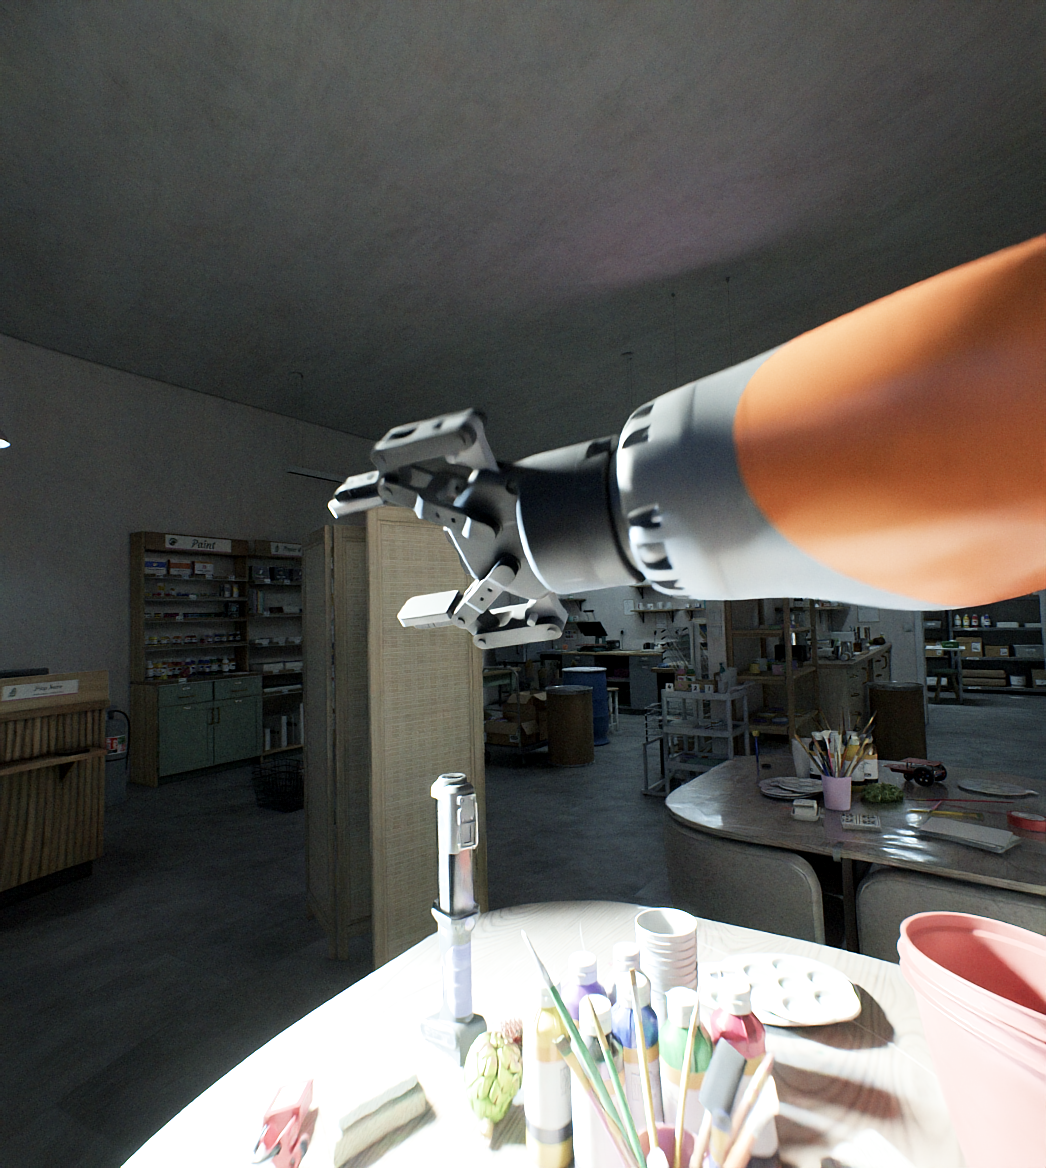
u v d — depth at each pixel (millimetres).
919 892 1439
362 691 2666
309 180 3325
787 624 4232
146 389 5858
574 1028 602
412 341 5300
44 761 3195
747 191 3515
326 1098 745
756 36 2657
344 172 3272
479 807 2409
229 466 6504
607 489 304
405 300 4616
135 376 5784
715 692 4233
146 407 5851
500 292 4542
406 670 2257
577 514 305
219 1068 2007
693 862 1756
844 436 235
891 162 3379
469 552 364
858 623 7733
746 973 979
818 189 3526
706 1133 587
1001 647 9789
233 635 6365
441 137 3055
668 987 804
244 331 5020
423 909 2250
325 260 4067
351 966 2507
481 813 2414
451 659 2375
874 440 229
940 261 4323
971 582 243
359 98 2833
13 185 3513
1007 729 6955
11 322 4882
